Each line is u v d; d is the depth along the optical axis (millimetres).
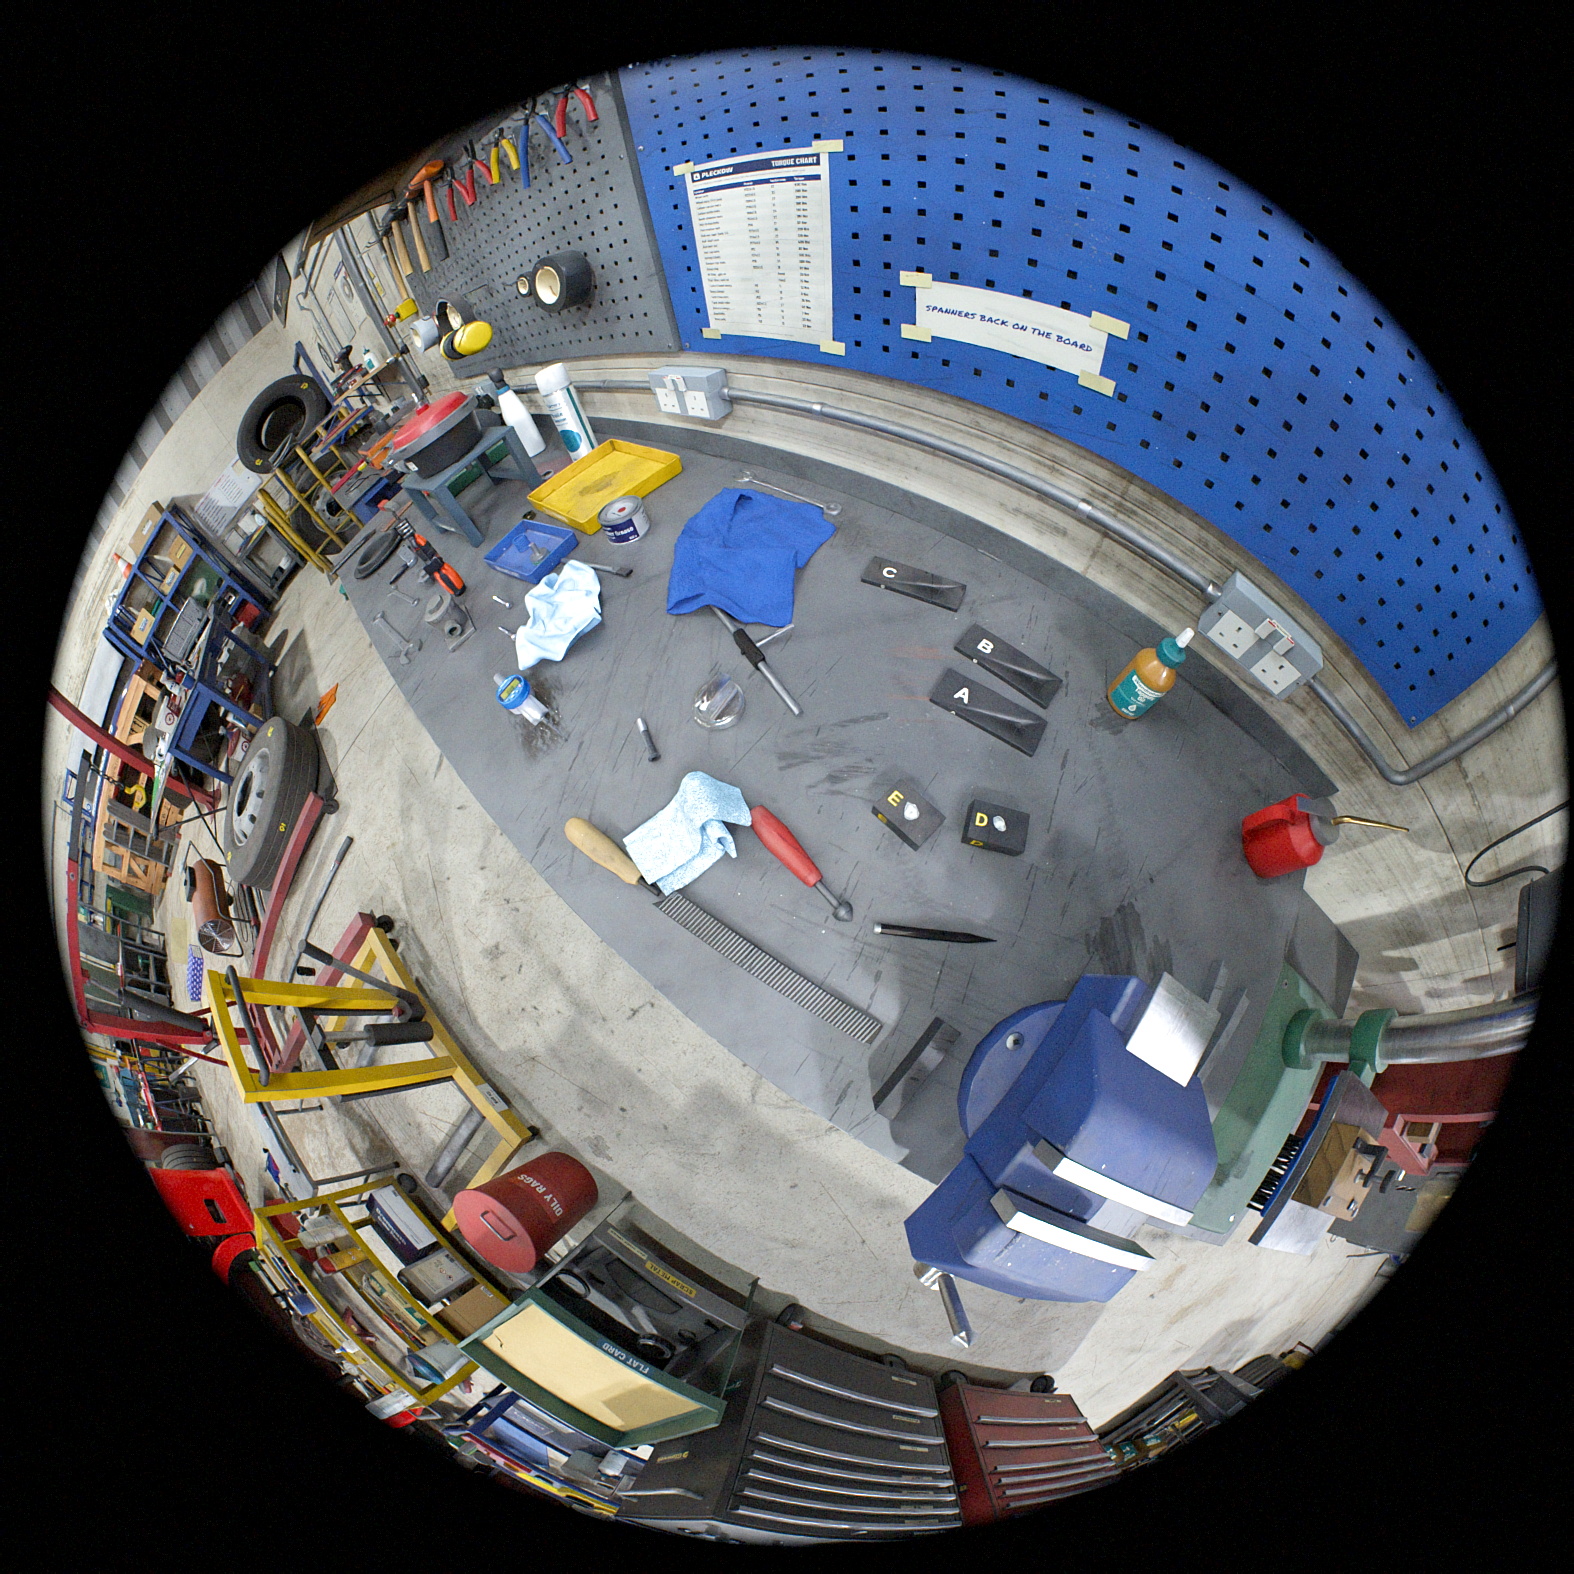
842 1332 803
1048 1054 317
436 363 739
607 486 697
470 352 476
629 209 223
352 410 1454
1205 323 131
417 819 1505
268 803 1267
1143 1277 718
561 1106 1137
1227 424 202
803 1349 645
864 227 212
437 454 515
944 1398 499
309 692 1905
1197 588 372
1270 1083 399
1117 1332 604
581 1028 1225
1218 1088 323
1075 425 322
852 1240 956
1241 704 444
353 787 1596
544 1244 684
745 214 225
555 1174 937
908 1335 776
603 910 448
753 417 591
